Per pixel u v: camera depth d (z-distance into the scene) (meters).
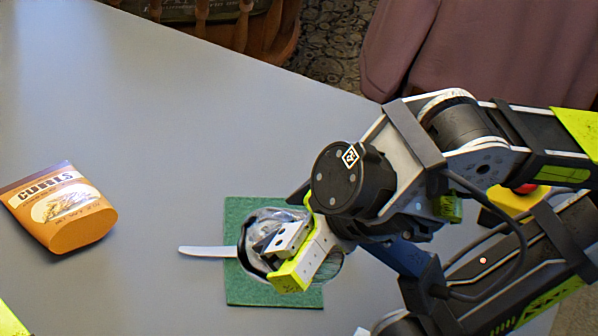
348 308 1.361
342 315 1.354
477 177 0.924
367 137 0.963
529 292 1.064
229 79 1.680
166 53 1.726
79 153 1.563
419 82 2.331
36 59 1.717
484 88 2.252
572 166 0.950
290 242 1.014
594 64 2.177
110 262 1.417
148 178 1.527
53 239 1.391
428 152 0.898
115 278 1.397
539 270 1.069
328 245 1.016
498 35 2.148
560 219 1.086
